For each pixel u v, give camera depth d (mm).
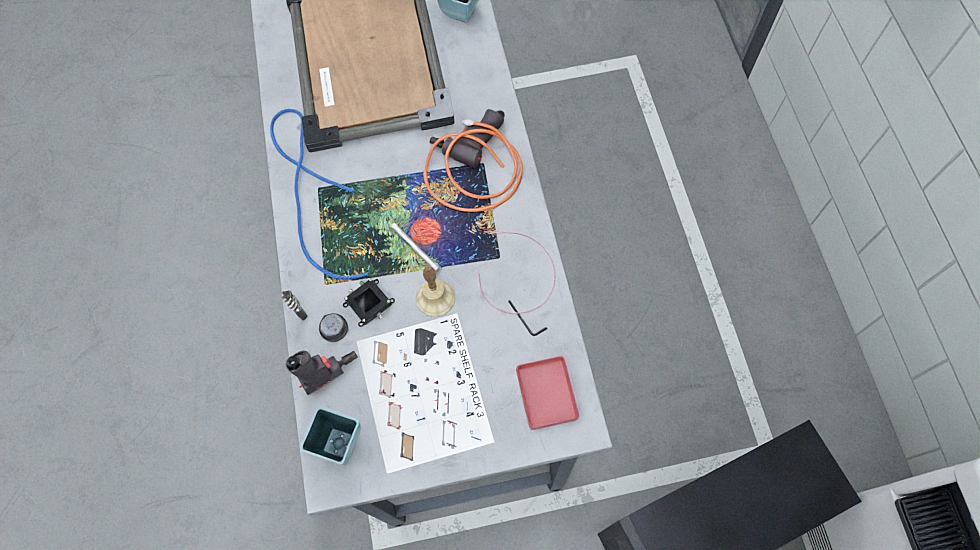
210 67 2893
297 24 1842
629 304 2471
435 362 1532
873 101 2052
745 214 2586
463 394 1505
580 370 1518
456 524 2219
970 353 1862
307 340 1558
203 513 2250
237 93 2842
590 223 2589
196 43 2941
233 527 2232
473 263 1615
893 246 2101
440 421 1485
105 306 2519
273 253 2578
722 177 2644
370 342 1552
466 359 1533
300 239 1640
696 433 2303
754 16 2638
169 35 2961
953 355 1931
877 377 2325
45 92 2872
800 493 1731
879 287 2213
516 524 2215
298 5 1870
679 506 1729
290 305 1483
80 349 2462
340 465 1458
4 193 2702
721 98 2772
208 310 2503
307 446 1408
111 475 2301
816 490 1733
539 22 2932
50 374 2432
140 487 2284
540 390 1501
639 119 2746
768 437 2291
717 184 2634
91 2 3042
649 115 2751
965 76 1683
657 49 2866
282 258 1632
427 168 1709
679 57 2849
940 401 2025
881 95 2010
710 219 2582
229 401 2382
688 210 2597
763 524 1708
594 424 1475
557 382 1507
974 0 1605
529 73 2839
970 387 1888
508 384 1511
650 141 2709
